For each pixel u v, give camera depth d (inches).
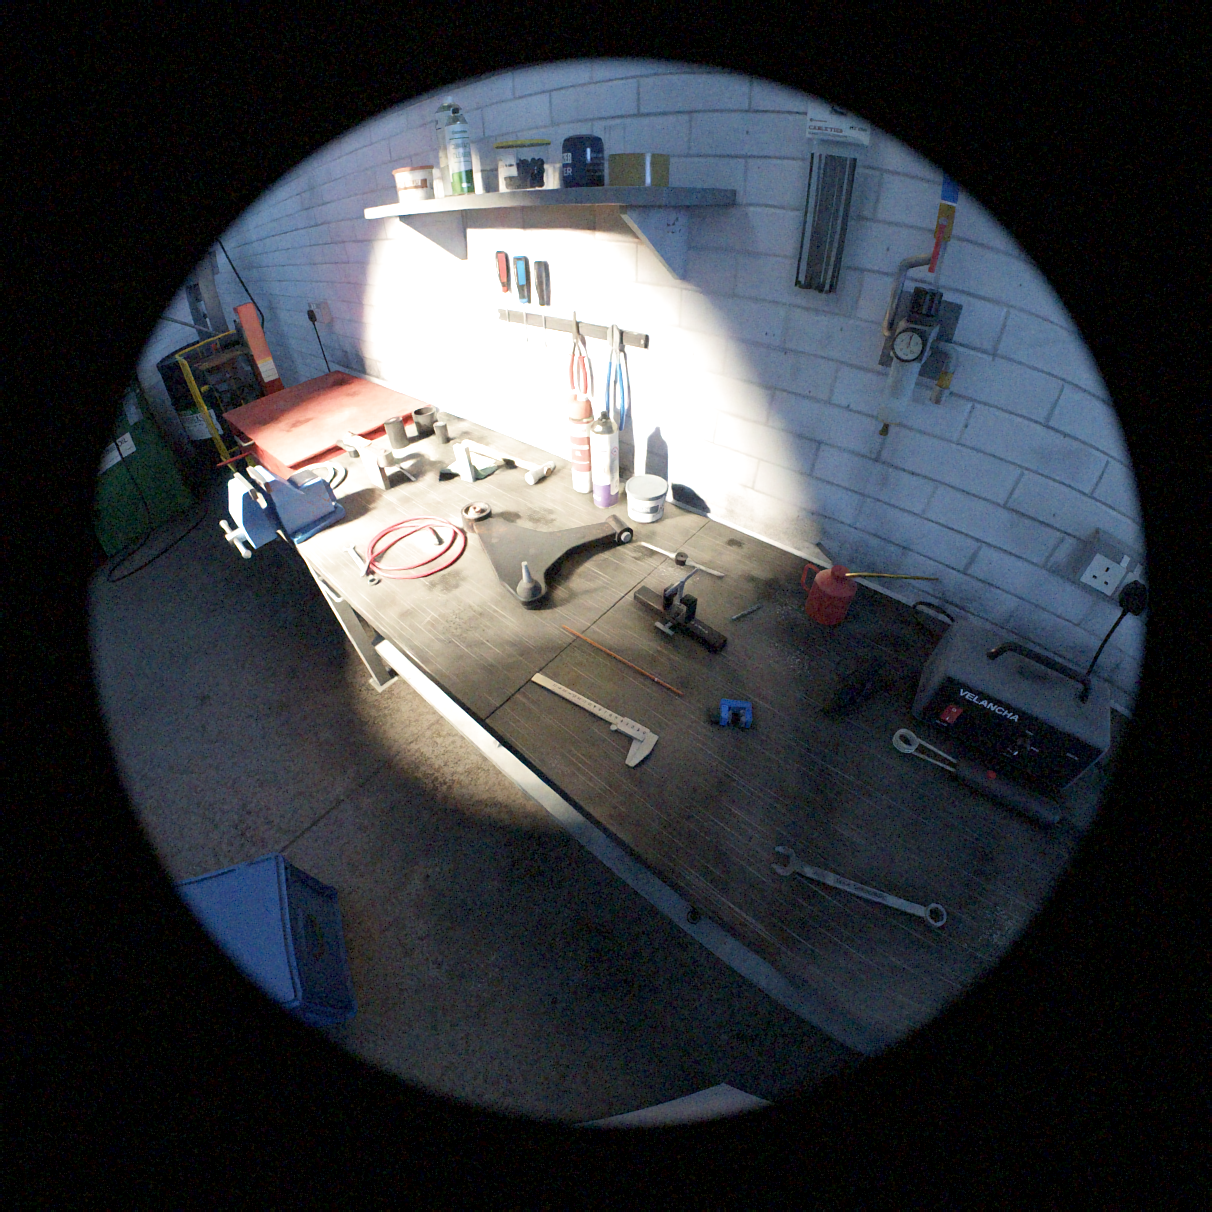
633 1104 35.65
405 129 40.38
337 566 39.21
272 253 75.18
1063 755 21.93
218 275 103.59
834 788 24.90
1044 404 23.33
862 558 37.06
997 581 30.68
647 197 23.74
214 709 67.62
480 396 58.34
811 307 29.24
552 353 46.50
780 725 27.88
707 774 25.73
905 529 33.41
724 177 27.61
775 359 32.86
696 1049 39.46
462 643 32.83
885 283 25.62
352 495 47.69
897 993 17.45
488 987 43.66
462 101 34.70
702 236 30.92
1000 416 25.41
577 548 38.84
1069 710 21.73
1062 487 24.86
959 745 26.37
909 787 24.68
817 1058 37.70
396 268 54.68
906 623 33.75
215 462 117.96
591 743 27.19
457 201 32.00
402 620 34.50
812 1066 37.13
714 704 29.03
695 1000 42.82
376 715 67.75
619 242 35.08
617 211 33.60
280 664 74.54
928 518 31.82
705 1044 39.77
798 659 31.49
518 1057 38.92
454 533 42.03
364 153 45.95
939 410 27.64
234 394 73.84
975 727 24.84
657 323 37.26
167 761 60.33
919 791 24.47
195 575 91.87
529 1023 41.32
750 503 41.28
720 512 44.01
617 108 28.46
